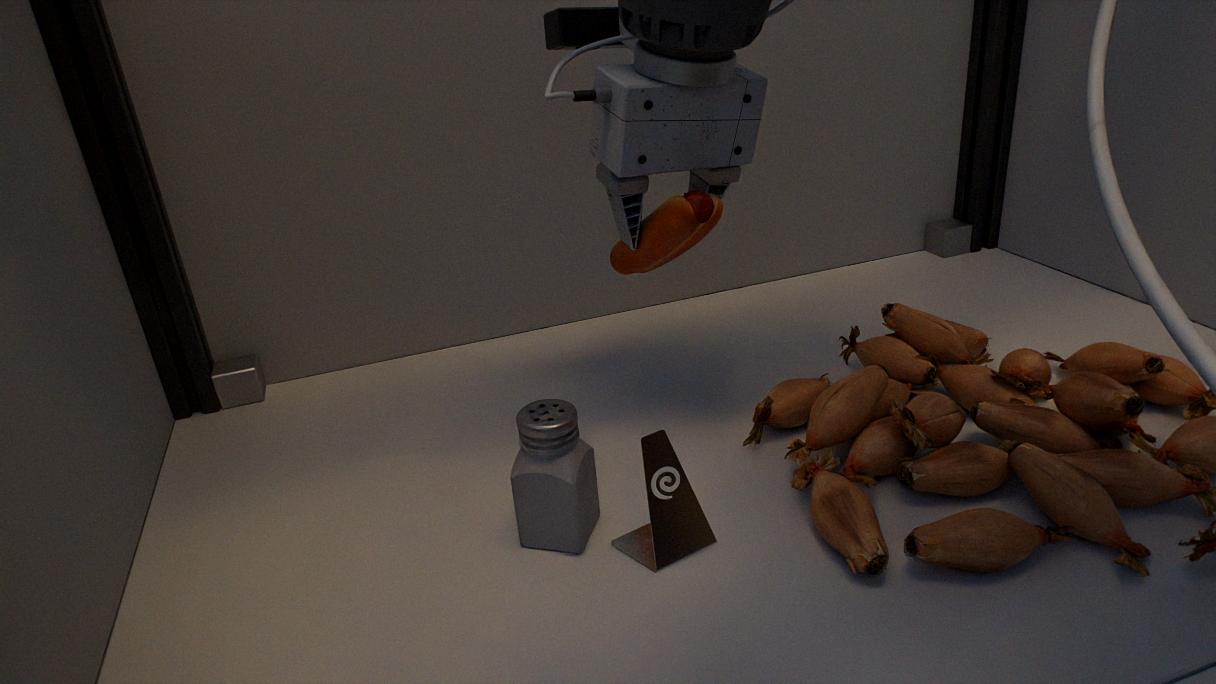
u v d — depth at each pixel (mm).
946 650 452
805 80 890
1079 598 480
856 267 992
